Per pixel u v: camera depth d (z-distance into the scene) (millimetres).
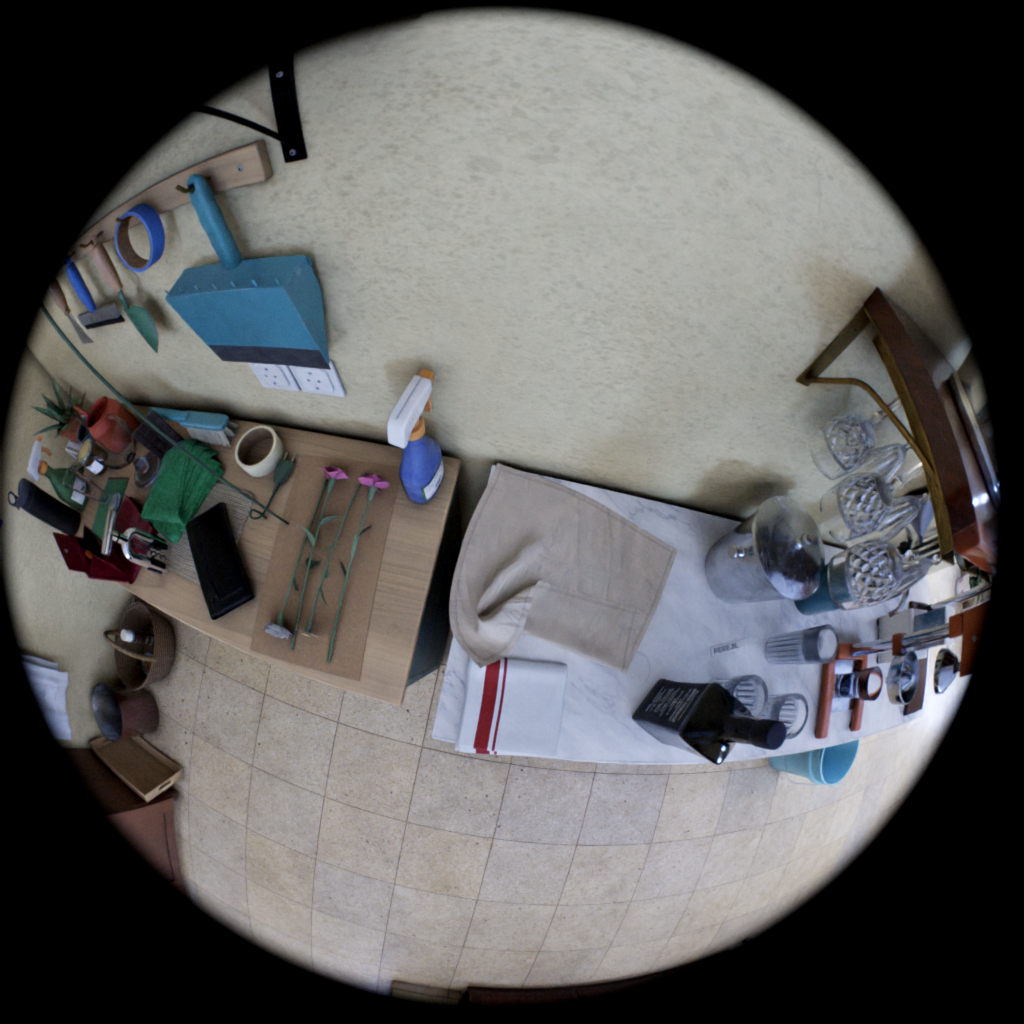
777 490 537
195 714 1104
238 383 557
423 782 1131
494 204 247
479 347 415
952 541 130
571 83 137
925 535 454
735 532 528
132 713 886
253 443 631
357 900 879
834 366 286
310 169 214
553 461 626
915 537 464
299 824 997
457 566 587
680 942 774
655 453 537
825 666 529
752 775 1157
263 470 599
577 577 587
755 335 298
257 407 628
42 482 619
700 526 637
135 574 511
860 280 187
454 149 202
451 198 245
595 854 1037
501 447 618
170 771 949
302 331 342
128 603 1139
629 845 1052
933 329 167
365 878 934
